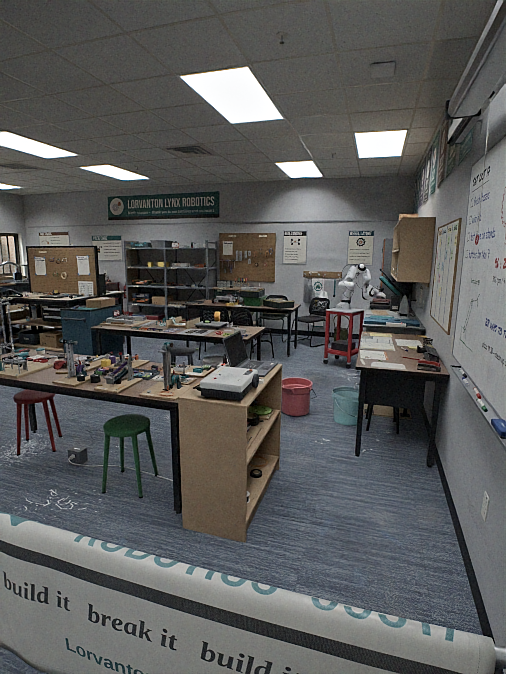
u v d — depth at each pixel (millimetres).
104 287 6158
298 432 3453
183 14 2157
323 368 5414
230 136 4510
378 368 2828
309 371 5269
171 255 8134
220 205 7620
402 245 3974
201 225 7814
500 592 1434
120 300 6611
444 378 2895
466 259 2390
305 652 667
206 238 7834
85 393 2322
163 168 6243
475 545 1802
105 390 2284
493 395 1699
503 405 1563
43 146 4868
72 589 821
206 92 3241
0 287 8208
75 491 2542
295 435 3395
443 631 613
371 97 3310
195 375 2584
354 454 3073
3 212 8549
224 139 4631
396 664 617
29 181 7293
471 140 2414
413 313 5149
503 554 1447
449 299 2848
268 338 7313
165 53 2601
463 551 1983
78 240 8754
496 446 1644
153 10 2117
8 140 4575
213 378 2063
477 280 2102
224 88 3159
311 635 657
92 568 787
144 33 2351
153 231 8154
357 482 2689
